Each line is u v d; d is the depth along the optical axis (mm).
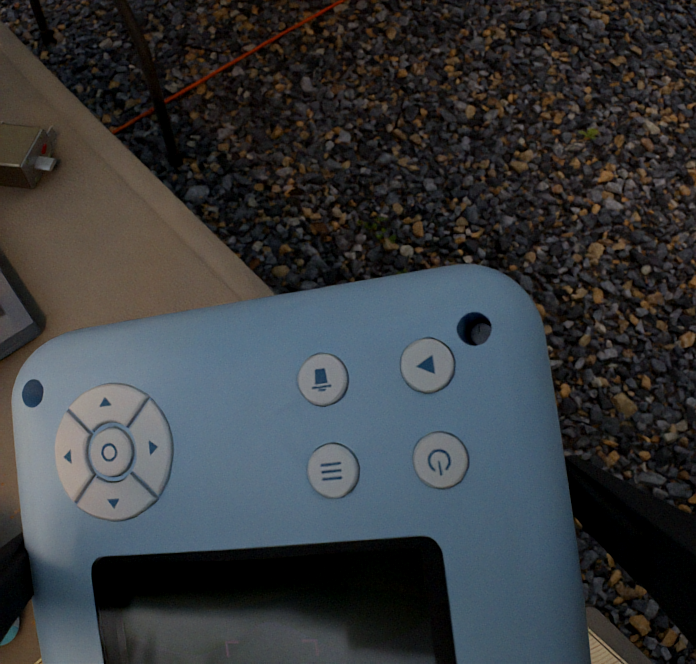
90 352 110
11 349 493
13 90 641
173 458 103
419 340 94
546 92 1710
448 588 91
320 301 103
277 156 1594
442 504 92
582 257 1467
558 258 1466
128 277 535
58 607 106
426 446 92
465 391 92
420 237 1490
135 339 109
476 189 1547
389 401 95
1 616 96
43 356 113
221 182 1561
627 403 1288
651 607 1107
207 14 1850
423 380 93
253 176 1567
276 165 1585
